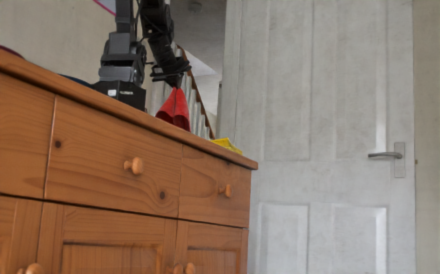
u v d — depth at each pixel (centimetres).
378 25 260.1
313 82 266.4
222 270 150.2
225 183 153.5
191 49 542.9
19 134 85.3
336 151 256.4
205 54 554.8
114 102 105.1
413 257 233.2
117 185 107.9
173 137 126.6
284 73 273.6
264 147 270.7
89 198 100.1
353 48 262.4
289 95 270.2
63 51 160.2
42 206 89.6
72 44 163.9
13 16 143.3
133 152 113.2
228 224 154.4
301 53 272.2
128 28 129.2
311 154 259.6
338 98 261.1
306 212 256.1
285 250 255.5
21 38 145.6
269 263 257.1
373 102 253.5
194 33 501.5
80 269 97.4
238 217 160.9
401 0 257.6
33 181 87.7
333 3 270.6
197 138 135.5
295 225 256.0
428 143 264.7
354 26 264.4
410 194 238.8
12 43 142.7
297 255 252.9
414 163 241.0
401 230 237.2
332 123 258.7
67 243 95.2
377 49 257.8
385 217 242.1
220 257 150.4
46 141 90.6
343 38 265.6
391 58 253.9
